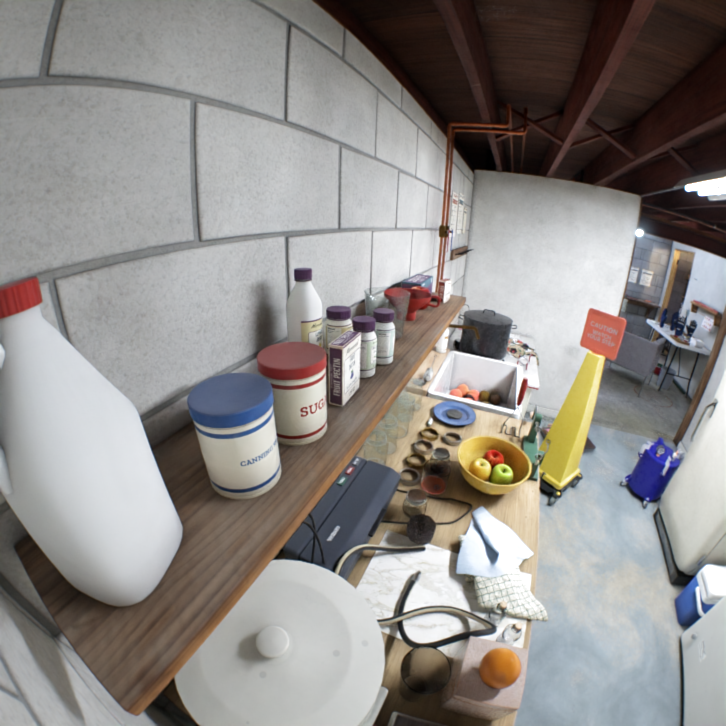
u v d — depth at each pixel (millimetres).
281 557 773
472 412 1400
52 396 154
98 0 140
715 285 2913
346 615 450
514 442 1232
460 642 576
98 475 173
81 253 263
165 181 329
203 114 338
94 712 157
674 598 1181
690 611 983
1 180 160
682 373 3668
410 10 691
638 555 1516
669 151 1061
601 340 1690
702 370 3137
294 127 506
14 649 121
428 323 916
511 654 403
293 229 584
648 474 1834
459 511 928
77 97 192
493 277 2752
